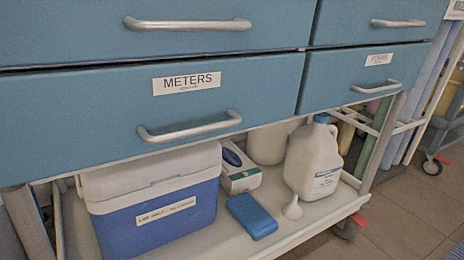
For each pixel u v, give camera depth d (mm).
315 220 835
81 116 307
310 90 510
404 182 1355
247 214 794
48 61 267
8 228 680
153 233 673
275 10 387
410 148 1380
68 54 274
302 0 405
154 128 365
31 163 301
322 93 535
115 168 565
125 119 337
